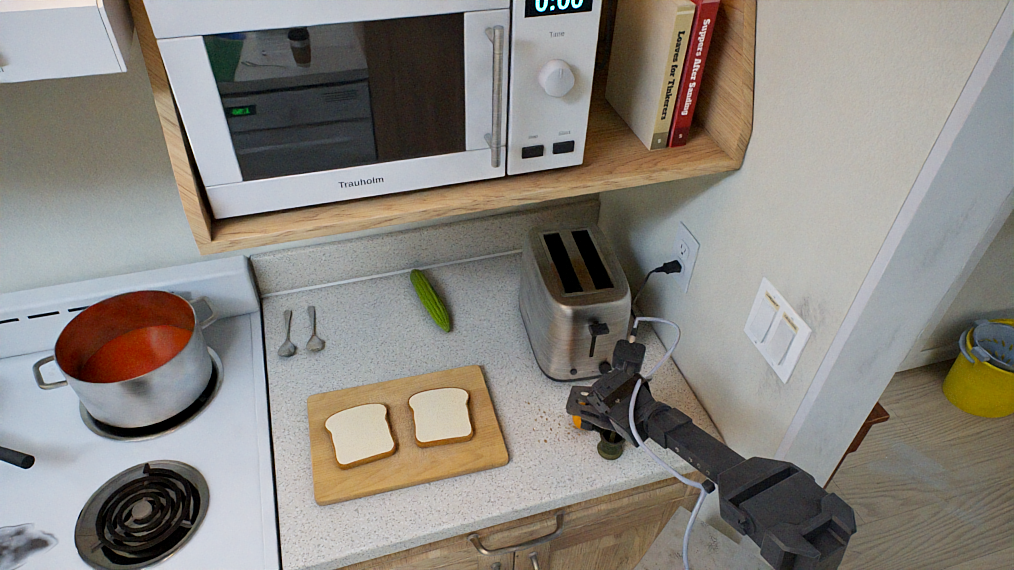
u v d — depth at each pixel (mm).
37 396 1264
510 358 1357
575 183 969
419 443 1174
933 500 2196
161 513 1104
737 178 1057
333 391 1264
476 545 1191
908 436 2371
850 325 882
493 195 943
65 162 1181
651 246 1378
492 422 1224
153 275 1331
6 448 1095
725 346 1180
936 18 690
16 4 633
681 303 1302
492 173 940
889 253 800
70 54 668
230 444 1200
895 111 756
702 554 1144
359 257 1472
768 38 932
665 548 1149
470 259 1566
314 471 1143
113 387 1117
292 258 1423
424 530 1093
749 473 777
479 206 940
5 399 1257
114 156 1199
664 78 958
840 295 889
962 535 2113
